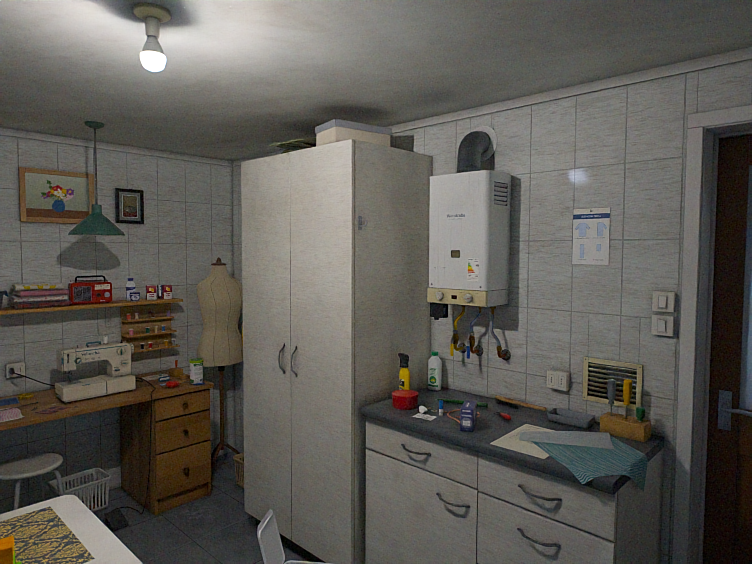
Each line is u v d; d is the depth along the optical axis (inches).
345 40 67.15
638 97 78.76
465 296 91.48
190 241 149.92
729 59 70.29
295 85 85.50
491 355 98.07
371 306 94.51
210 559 105.83
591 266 84.54
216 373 157.60
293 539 105.11
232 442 162.58
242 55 72.47
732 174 76.09
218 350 141.66
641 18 60.46
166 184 144.16
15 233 119.14
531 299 92.03
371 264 94.08
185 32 64.91
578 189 85.56
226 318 142.85
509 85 85.01
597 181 83.40
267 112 102.27
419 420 85.00
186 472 126.27
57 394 120.45
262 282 109.49
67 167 126.30
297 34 65.36
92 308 131.62
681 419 75.81
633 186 79.69
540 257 90.58
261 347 110.61
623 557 66.20
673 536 77.11
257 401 112.40
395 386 100.25
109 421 135.67
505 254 93.25
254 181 110.21
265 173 107.34
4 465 108.06
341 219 91.85
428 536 83.73
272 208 106.07
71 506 68.69
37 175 121.30
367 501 93.23
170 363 147.01
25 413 106.37
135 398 117.49
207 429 131.16
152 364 143.30
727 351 77.29
